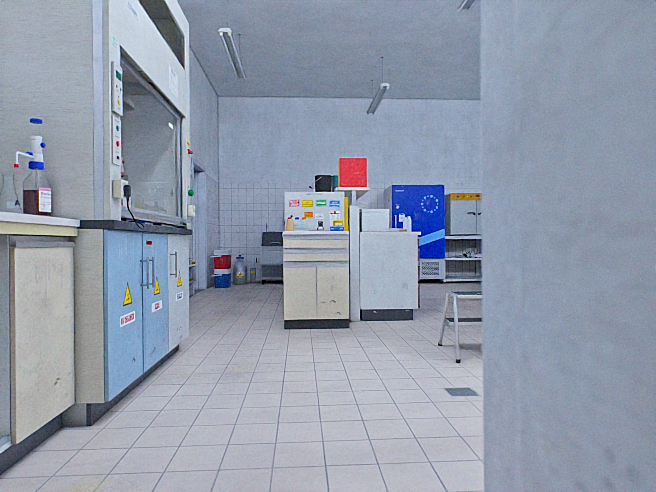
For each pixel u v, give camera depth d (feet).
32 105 6.685
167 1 9.781
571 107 1.122
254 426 6.691
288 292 13.979
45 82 6.696
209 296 23.263
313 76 27.912
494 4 1.927
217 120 31.410
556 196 1.191
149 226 8.337
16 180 6.672
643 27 0.884
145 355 8.328
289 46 23.634
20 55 6.673
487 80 2.004
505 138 1.833
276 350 11.432
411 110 32.329
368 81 28.843
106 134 6.752
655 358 0.860
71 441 6.224
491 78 1.962
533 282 1.313
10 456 5.511
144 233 8.320
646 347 0.882
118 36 7.096
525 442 1.367
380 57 25.118
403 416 7.039
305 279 14.011
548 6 1.223
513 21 1.671
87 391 6.739
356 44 23.451
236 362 10.305
